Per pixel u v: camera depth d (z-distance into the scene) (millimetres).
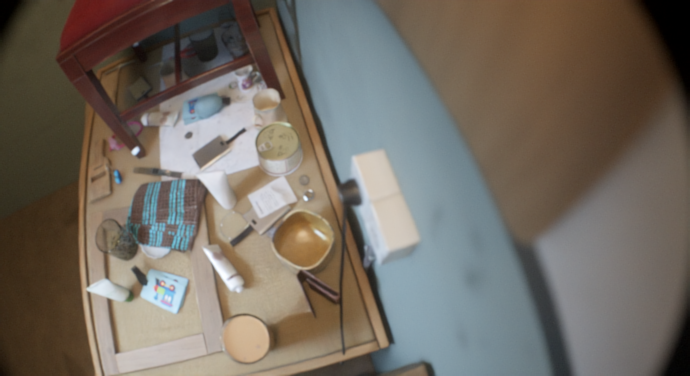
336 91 572
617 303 107
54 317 1220
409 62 266
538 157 139
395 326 624
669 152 68
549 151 130
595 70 87
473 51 162
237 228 760
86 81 526
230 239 750
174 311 674
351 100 493
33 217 1426
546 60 112
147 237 724
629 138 80
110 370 602
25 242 1366
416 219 367
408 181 359
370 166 404
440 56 199
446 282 323
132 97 923
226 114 877
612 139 90
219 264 687
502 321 224
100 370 609
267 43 988
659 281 79
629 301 98
